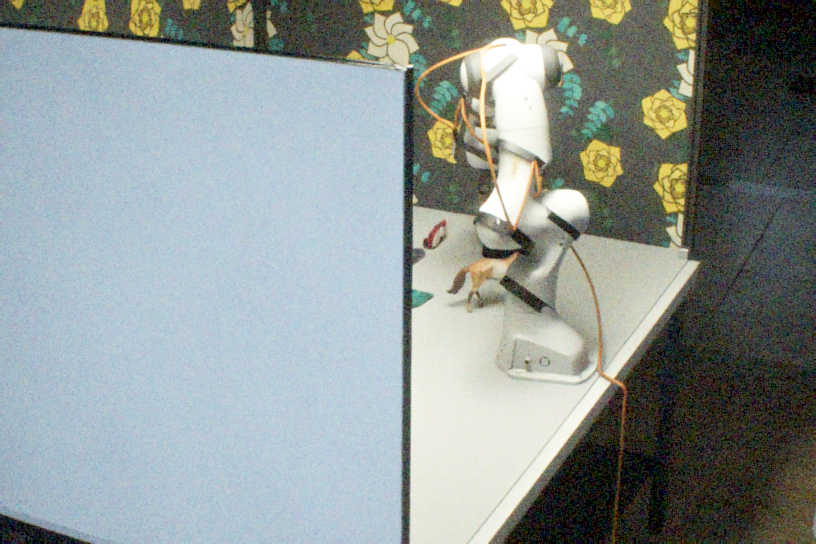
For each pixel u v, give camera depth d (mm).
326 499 2348
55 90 2297
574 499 3931
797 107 8281
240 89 2147
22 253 2449
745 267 6051
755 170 7219
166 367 2396
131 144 2269
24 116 2344
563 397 3124
